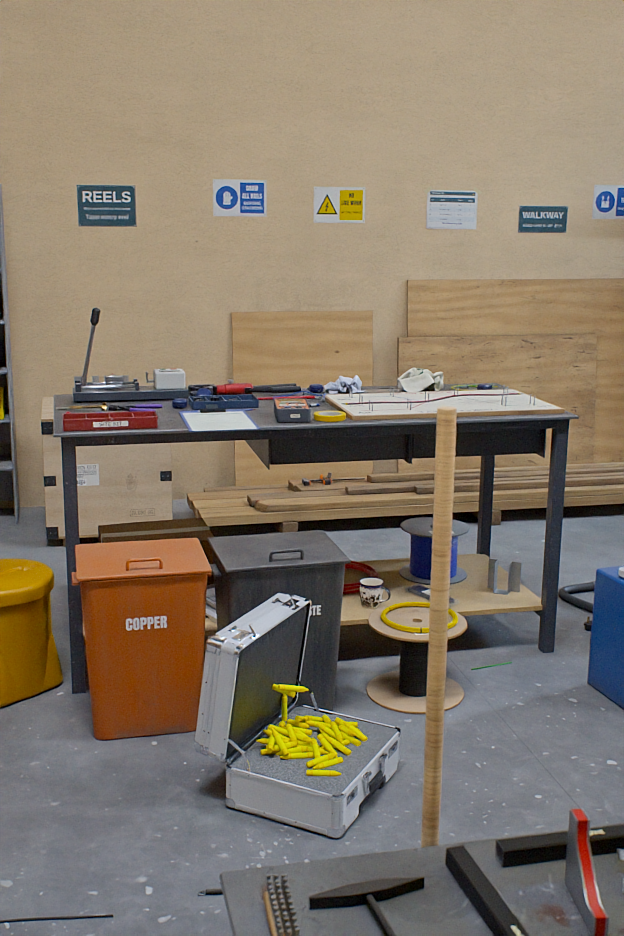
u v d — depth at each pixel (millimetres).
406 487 5630
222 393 4104
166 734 3366
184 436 3525
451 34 5820
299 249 5902
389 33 5746
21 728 3398
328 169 5838
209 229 5769
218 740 2919
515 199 6111
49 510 5138
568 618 4359
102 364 5807
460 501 5581
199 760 3210
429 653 1472
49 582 3592
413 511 5530
